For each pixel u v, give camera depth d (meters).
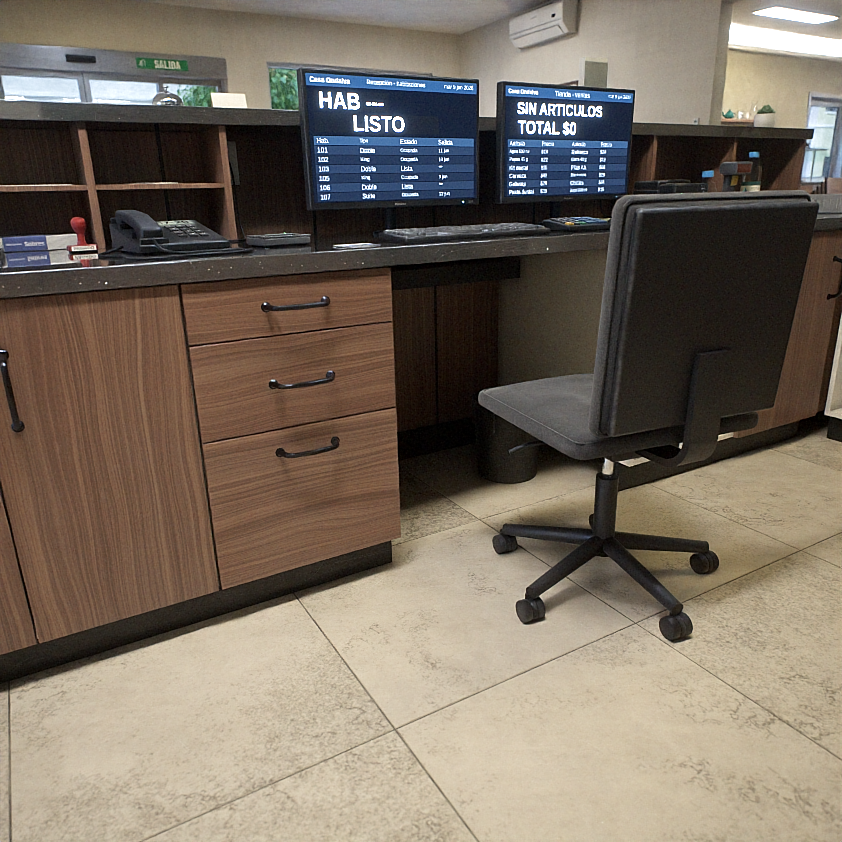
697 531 1.900
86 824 1.054
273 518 1.508
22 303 1.162
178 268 1.262
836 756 1.145
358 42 7.860
